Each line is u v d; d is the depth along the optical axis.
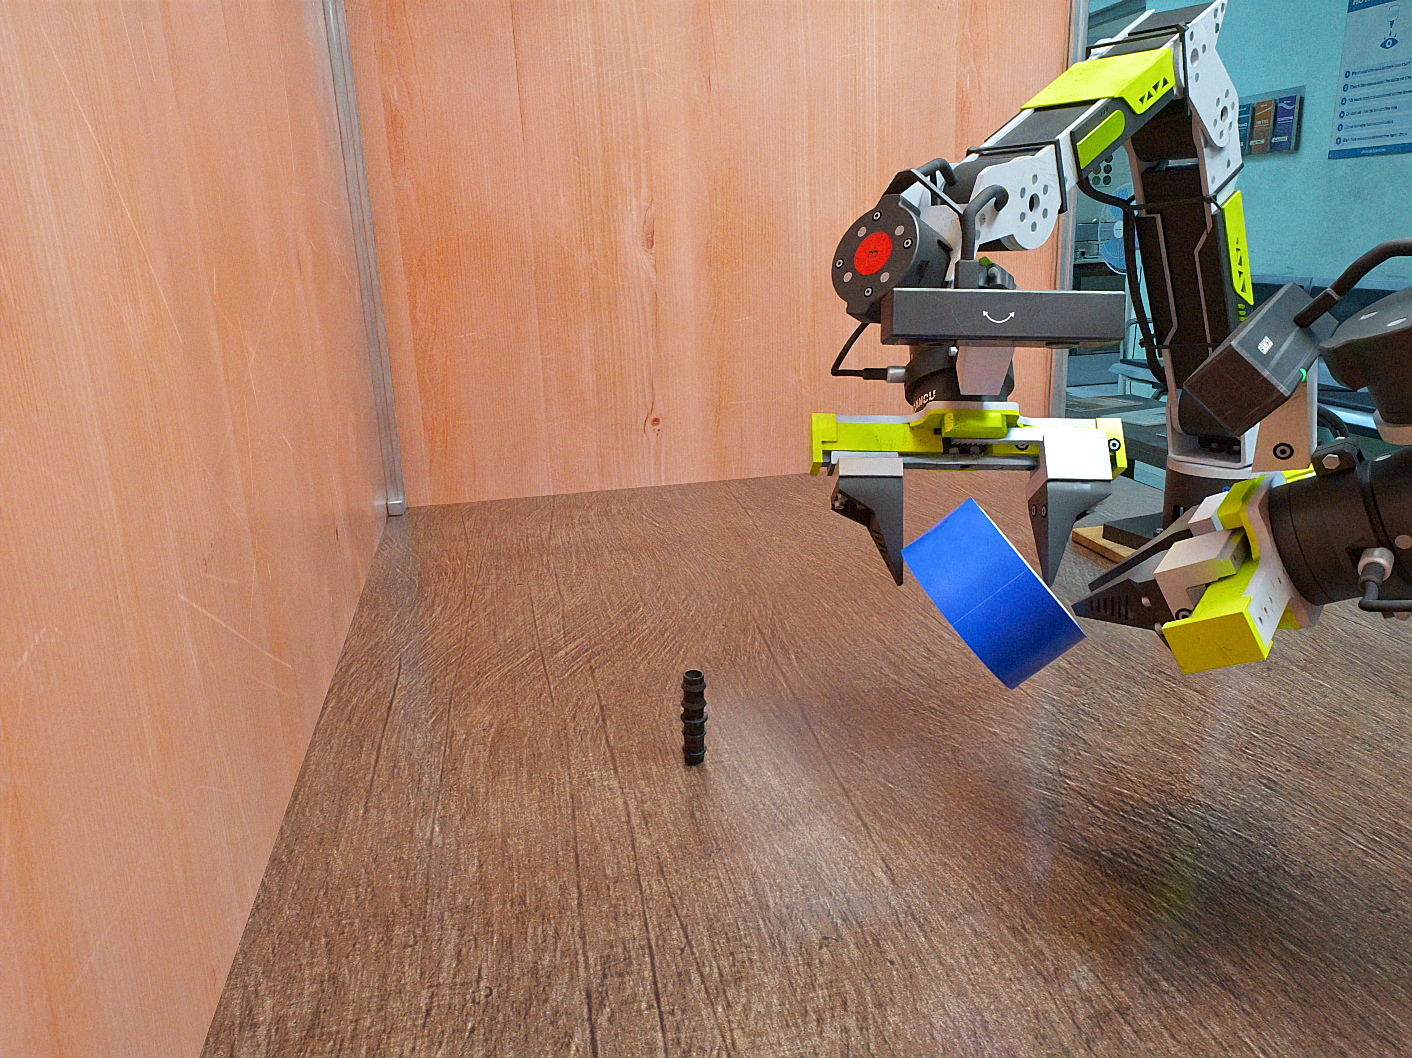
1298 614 0.465
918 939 0.489
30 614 0.323
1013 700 0.723
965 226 0.568
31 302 0.344
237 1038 0.448
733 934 0.497
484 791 0.634
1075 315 0.559
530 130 1.229
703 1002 0.455
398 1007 0.461
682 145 1.266
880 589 0.949
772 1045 0.430
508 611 0.934
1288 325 0.454
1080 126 0.670
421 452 1.299
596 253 1.278
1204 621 0.422
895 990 0.457
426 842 0.584
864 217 0.629
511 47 1.203
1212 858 0.541
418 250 1.239
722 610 0.914
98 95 0.426
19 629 0.315
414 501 1.313
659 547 1.102
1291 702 0.705
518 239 1.257
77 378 0.375
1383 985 0.452
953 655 0.800
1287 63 4.451
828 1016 0.444
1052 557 0.612
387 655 0.848
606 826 0.591
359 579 0.995
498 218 1.247
